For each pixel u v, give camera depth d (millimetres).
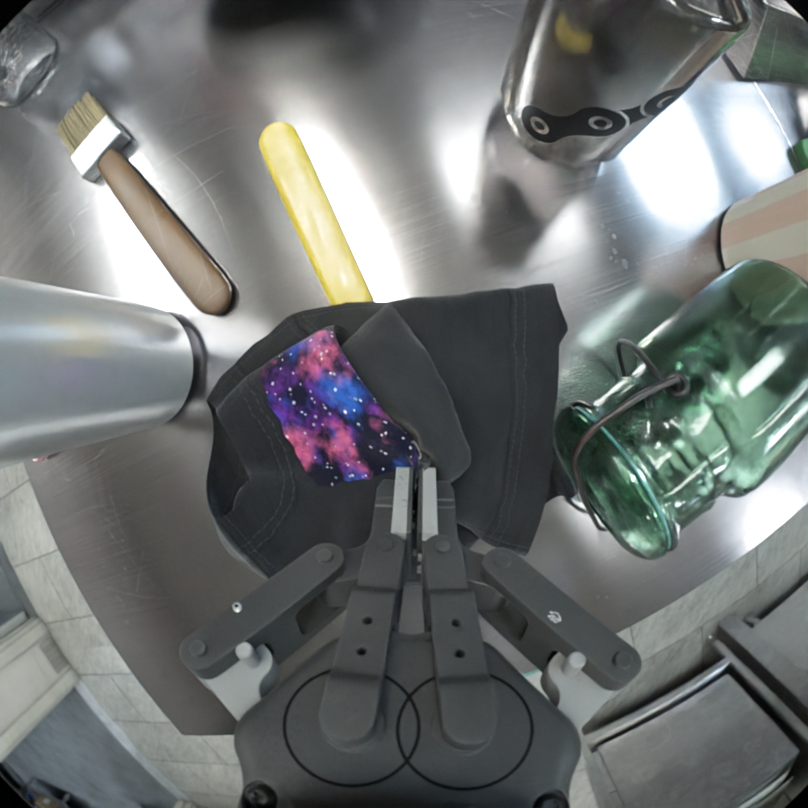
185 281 182
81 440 122
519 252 189
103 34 172
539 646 101
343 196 187
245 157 185
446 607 98
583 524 200
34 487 206
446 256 189
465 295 180
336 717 69
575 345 192
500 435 177
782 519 199
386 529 135
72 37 170
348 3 173
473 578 117
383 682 83
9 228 189
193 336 195
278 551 186
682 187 182
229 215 189
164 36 175
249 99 182
